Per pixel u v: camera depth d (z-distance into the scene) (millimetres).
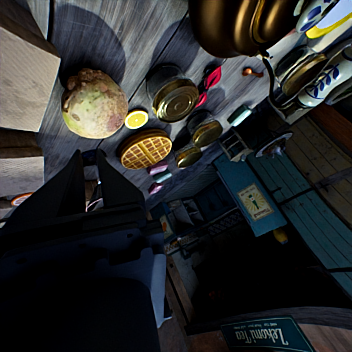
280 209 2768
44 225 88
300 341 2722
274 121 2732
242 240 4961
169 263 4265
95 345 74
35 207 98
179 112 442
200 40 326
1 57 242
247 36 294
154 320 97
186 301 4017
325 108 2732
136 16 319
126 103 371
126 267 94
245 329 3128
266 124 2796
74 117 319
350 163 2281
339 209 2335
